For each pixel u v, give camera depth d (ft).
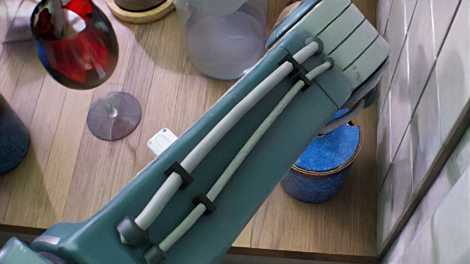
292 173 2.122
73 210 2.350
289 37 1.090
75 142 2.493
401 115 1.920
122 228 0.722
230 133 0.911
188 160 0.815
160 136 2.381
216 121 0.904
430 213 1.542
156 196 0.757
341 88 1.108
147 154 2.467
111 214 0.735
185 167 0.804
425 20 1.612
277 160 0.944
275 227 2.322
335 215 2.344
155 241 0.756
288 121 0.994
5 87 2.624
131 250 0.728
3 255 0.673
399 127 1.944
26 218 2.332
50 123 2.536
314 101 1.051
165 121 2.540
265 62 1.026
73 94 2.604
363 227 2.321
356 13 1.226
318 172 2.040
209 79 2.638
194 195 0.824
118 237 0.725
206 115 0.913
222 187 0.839
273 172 0.929
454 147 1.339
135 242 0.724
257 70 1.007
